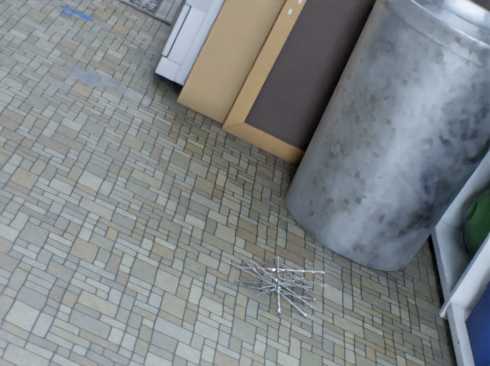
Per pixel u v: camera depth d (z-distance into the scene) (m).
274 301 1.903
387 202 2.129
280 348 1.777
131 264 1.792
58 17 2.629
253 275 1.920
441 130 2.058
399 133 2.073
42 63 2.343
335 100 2.185
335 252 2.193
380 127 2.086
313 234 2.202
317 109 2.456
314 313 1.932
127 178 2.055
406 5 2.025
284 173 2.429
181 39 2.497
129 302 1.691
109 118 2.254
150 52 2.711
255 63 2.420
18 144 1.973
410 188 2.115
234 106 2.461
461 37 1.976
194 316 1.742
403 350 1.964
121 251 1.813
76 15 2.698
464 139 2.078
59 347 1.512
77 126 2.151
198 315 1.750
